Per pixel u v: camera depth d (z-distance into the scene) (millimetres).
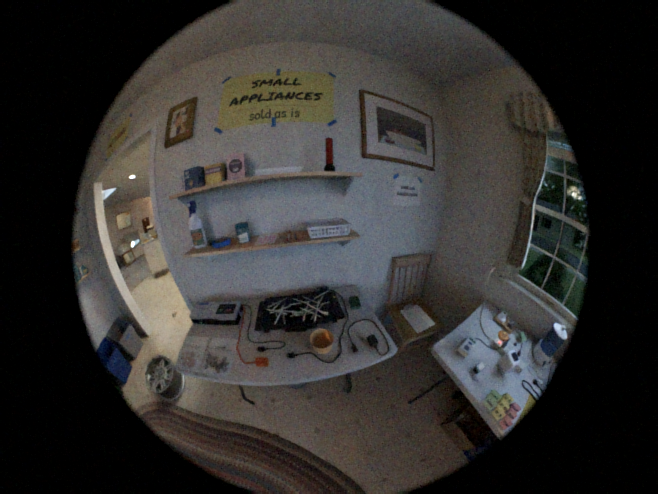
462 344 453
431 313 1055
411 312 1108
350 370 502
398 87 659
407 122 767
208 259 769
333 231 753
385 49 420
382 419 551
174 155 482
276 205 794
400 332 949
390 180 914
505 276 563
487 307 637
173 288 1793
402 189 959
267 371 470
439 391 630
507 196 513
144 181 1801
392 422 507
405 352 1117
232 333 634
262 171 566
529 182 283
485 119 454
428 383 744
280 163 718
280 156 704
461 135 734
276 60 431
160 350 675
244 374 429
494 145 487
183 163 529
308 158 747
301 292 1038
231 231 767
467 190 854
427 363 937
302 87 566
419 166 907
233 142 598
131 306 590
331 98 633
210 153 575
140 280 1658
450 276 1121
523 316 349
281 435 425
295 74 514
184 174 479
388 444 330
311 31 289
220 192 674
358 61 531
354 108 686
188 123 424
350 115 700
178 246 676
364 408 669
